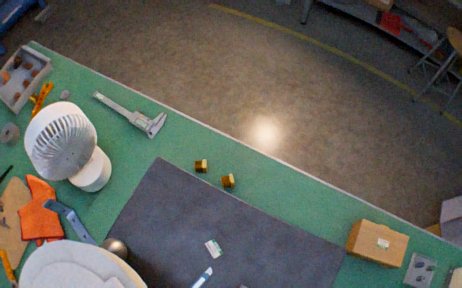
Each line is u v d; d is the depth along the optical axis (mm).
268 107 1599
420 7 1765
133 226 445
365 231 472
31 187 536
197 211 462
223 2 2064
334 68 1754
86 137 458
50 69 712
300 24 1953
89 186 518
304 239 439
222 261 423
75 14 2083
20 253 461
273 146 1487
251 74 1708
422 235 503
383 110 1610
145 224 448
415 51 1910
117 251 383
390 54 1860
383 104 1632
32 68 725
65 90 673
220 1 2071
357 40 1905
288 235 443
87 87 683
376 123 1564
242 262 422
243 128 1535
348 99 1639
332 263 418
